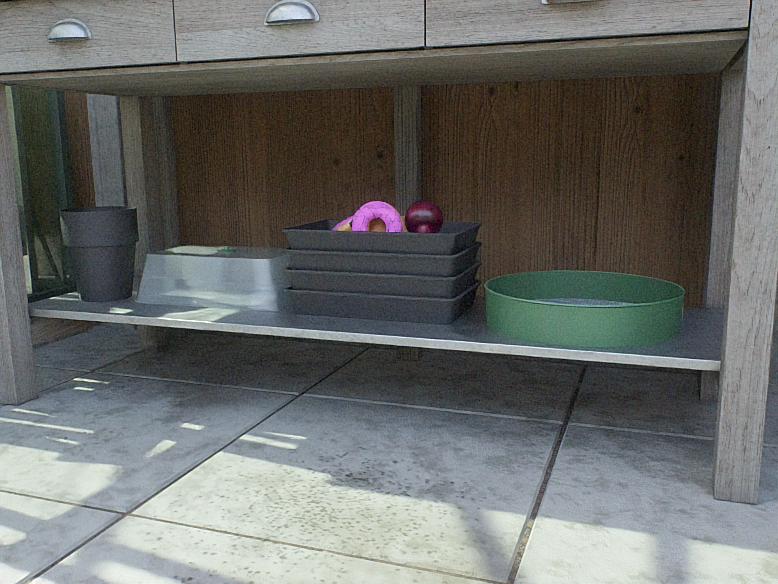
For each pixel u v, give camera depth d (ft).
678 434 4.741
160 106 6.845
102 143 7.403
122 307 5.469
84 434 4.858
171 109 6.944
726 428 3.763
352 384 5.832
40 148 7.803
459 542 3.468
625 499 3.866
